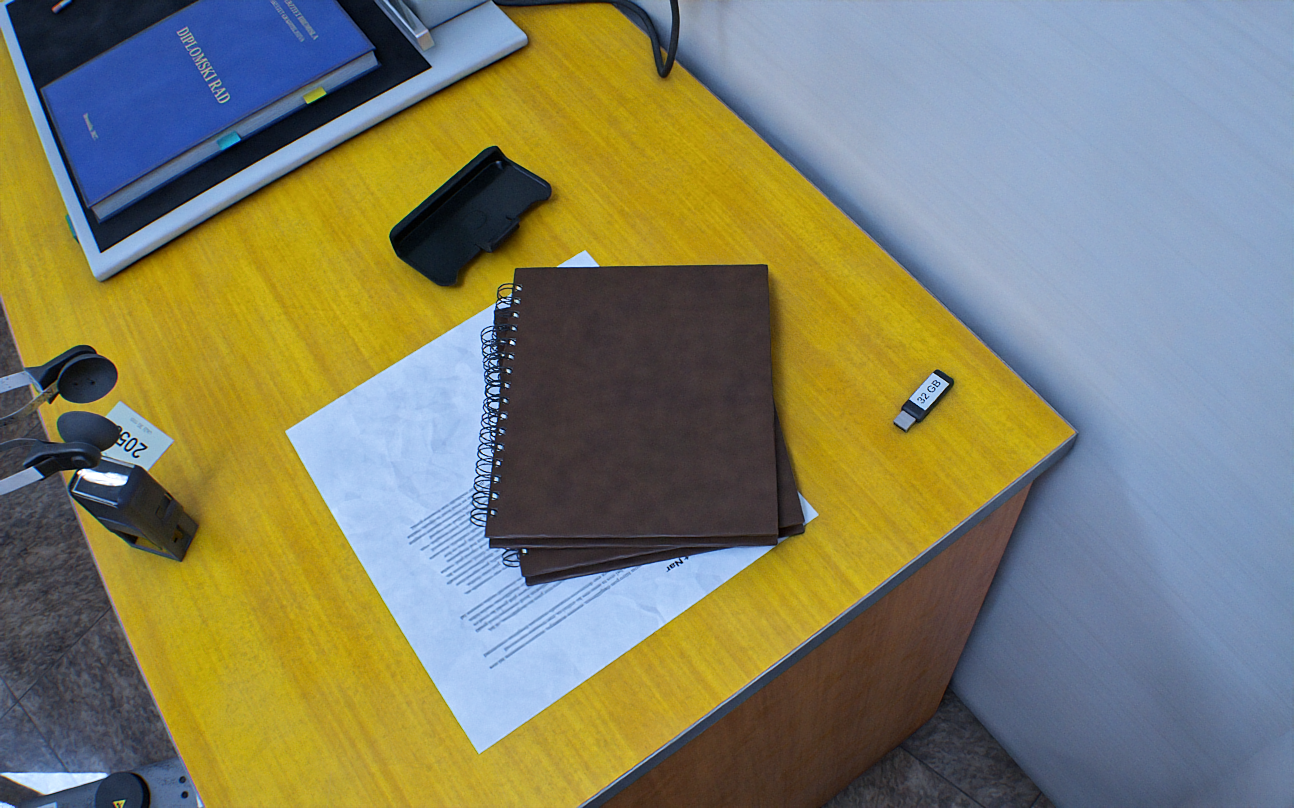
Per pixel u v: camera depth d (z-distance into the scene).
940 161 0.794
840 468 0.797
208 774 0.686
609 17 1.073
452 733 0.701
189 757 0.692
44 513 1.623
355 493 0.798
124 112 0.969
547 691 0.715
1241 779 0.893
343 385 0.849
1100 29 0.587
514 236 0.924
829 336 0.859
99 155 0.940
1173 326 0.675
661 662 0.724
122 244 0.914
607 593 0.751
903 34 0.743
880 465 0.798
